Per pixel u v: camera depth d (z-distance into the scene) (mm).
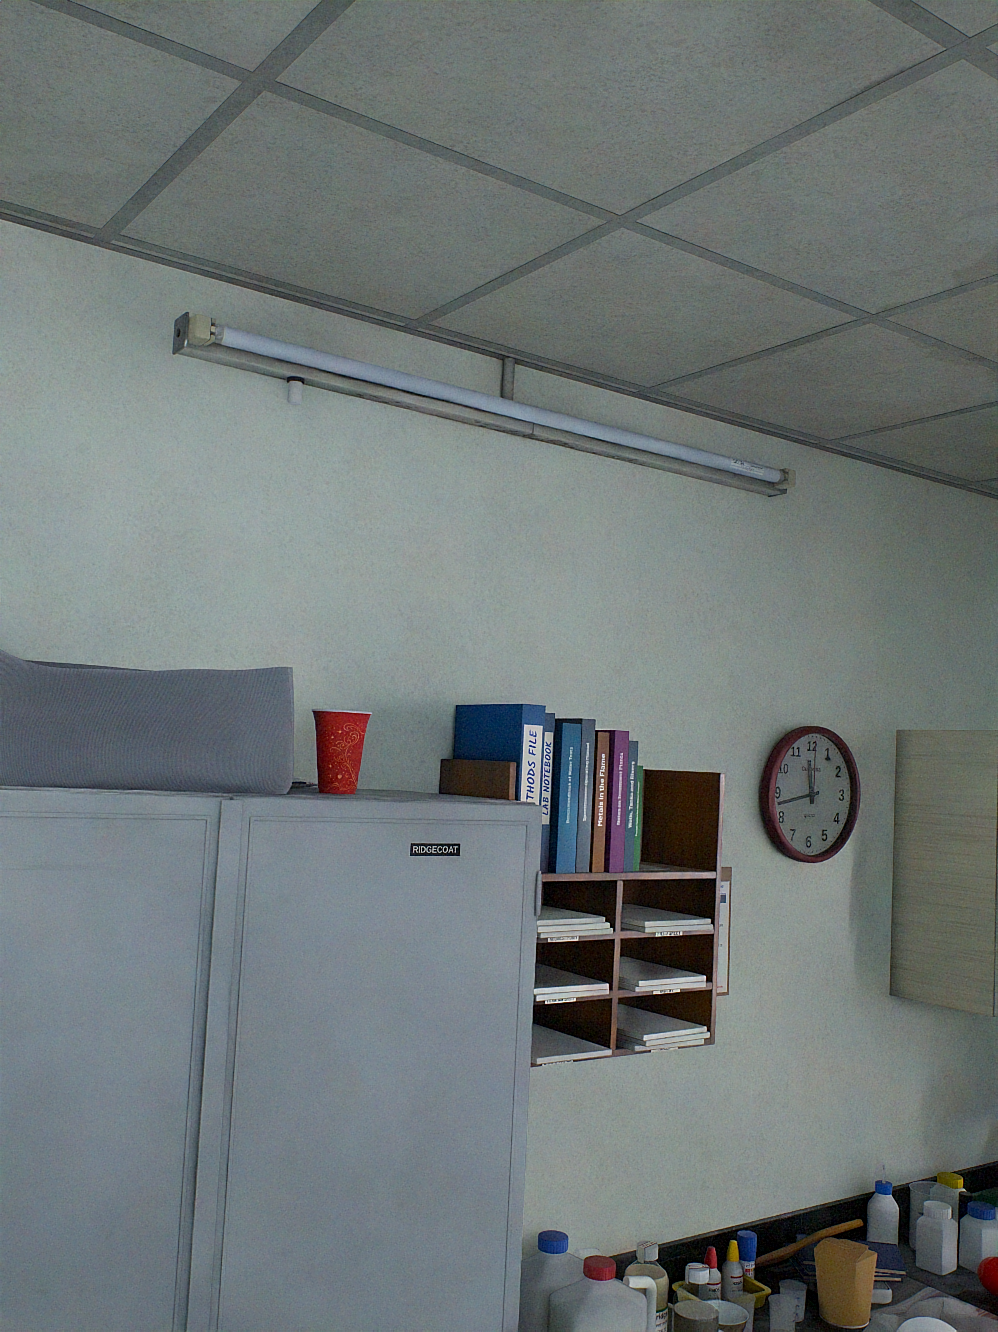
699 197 1507
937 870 2623
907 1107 2721
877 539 2722
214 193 1562
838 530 2647
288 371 1865
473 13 1160
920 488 2817
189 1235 1369
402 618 2011
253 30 1205
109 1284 1317
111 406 1745
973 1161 2854
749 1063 2441
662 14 1147
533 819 1661
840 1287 2163
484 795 1931
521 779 1893
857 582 2678
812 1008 2552
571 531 2221
